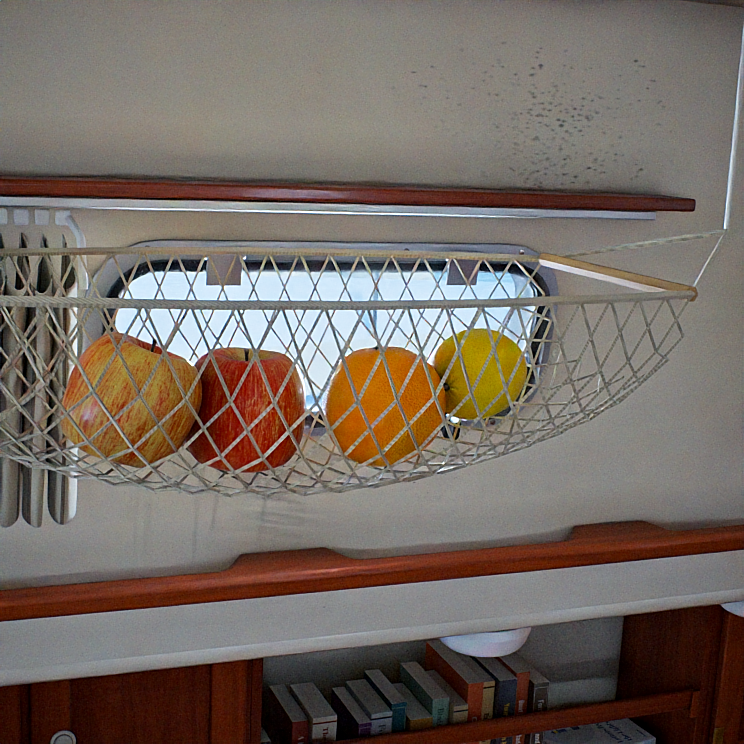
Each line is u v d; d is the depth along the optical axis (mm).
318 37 1021
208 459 717
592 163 1161
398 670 2019
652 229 1215
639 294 691
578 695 2139
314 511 1207
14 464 952
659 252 1229
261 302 589
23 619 1084
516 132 1120
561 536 1332
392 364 719
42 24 941
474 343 759
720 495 1392
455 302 626
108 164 1002
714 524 1407
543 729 1834
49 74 958
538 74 1105
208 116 1015
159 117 1001
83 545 1133
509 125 1115
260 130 1036
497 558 1247
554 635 2098
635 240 1213
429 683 1850
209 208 988
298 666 1961
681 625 1968
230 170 1040
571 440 1284
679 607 1439
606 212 1122
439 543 1277
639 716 2088
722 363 1316
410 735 1750
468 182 1123
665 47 1139
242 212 1059
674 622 1987
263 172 1051
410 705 1827
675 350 1286
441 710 1807
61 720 1530
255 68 1013
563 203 1097
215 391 704
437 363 759
